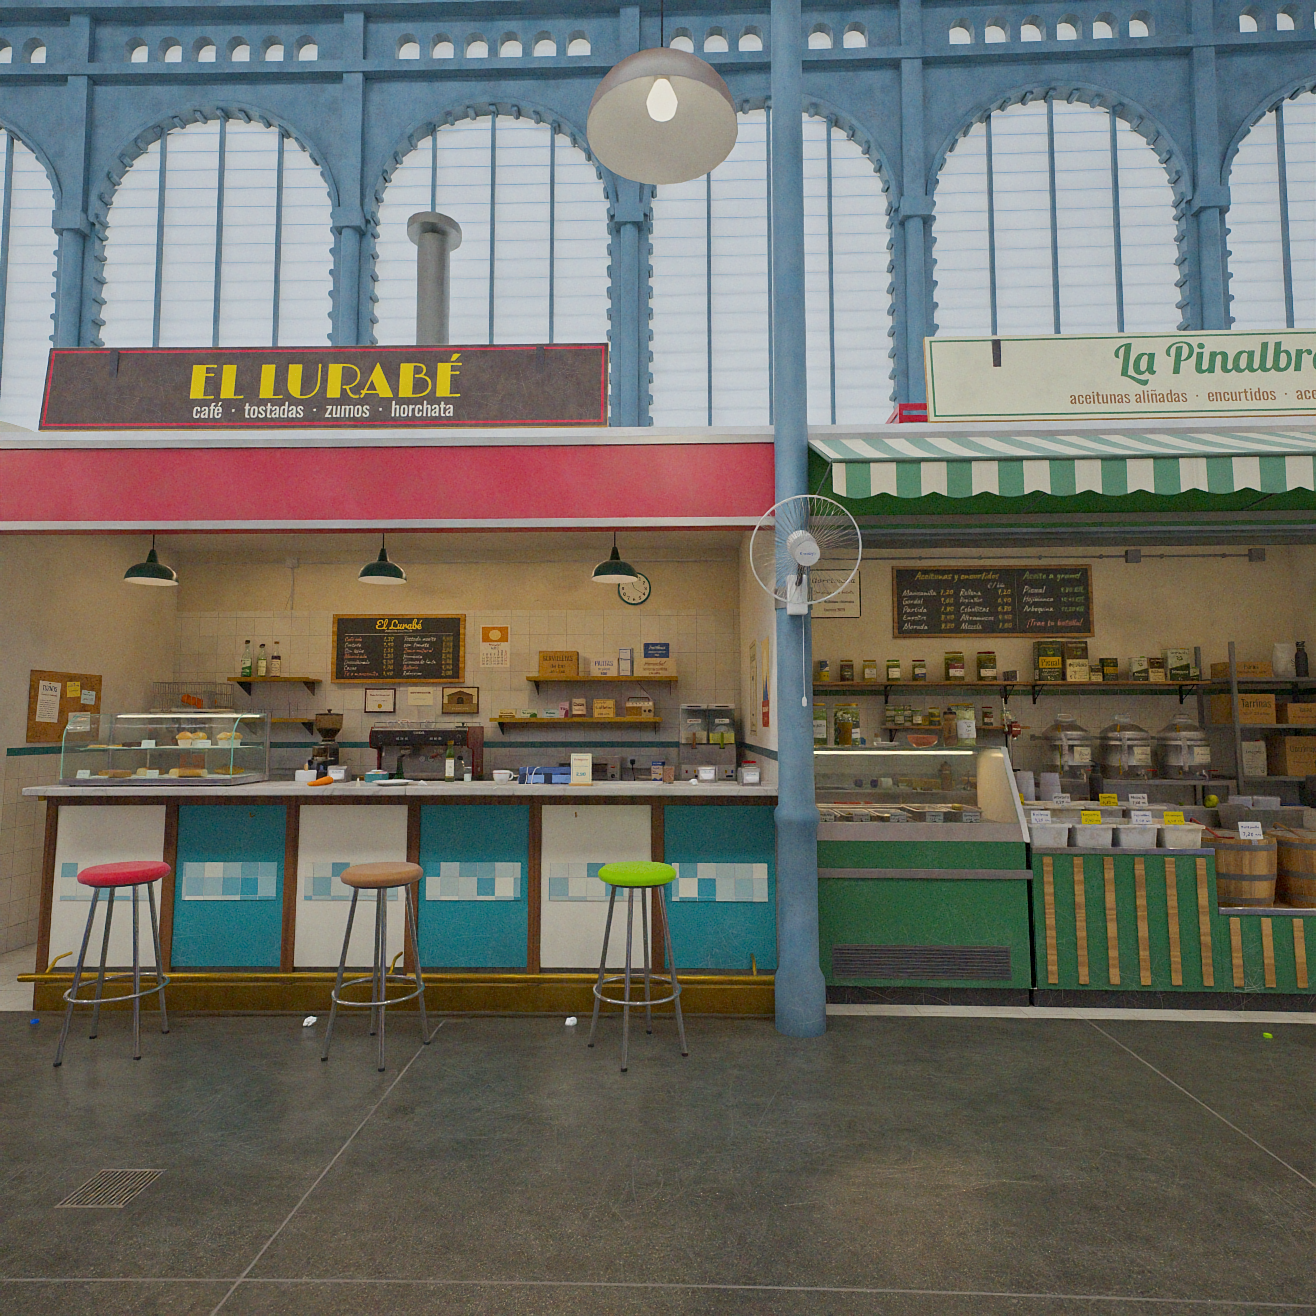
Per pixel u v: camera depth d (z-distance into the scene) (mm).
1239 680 6019
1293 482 3325
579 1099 3031
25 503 4138
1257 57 7007
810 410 7003
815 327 7033
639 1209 2352
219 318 7189
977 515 3975
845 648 6546
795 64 4054
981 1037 3634
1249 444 3634
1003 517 3971
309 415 4177
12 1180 2536
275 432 4130
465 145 7268
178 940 4044
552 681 6558
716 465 4048
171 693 6363
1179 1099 3055
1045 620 6503
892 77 7094
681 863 3997
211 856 4074
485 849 4036
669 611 6606
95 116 7285
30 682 5229
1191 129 6967
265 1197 2424
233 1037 3652
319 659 6660
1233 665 6030
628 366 6846
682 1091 3095
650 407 7018
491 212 7156
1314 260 6982
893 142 7045
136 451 4144
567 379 4172
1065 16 7121
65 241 7087
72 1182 2519
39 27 7370
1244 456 3334
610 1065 3330
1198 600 6494
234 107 7225
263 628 6696
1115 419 4055
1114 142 7036
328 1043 3402
